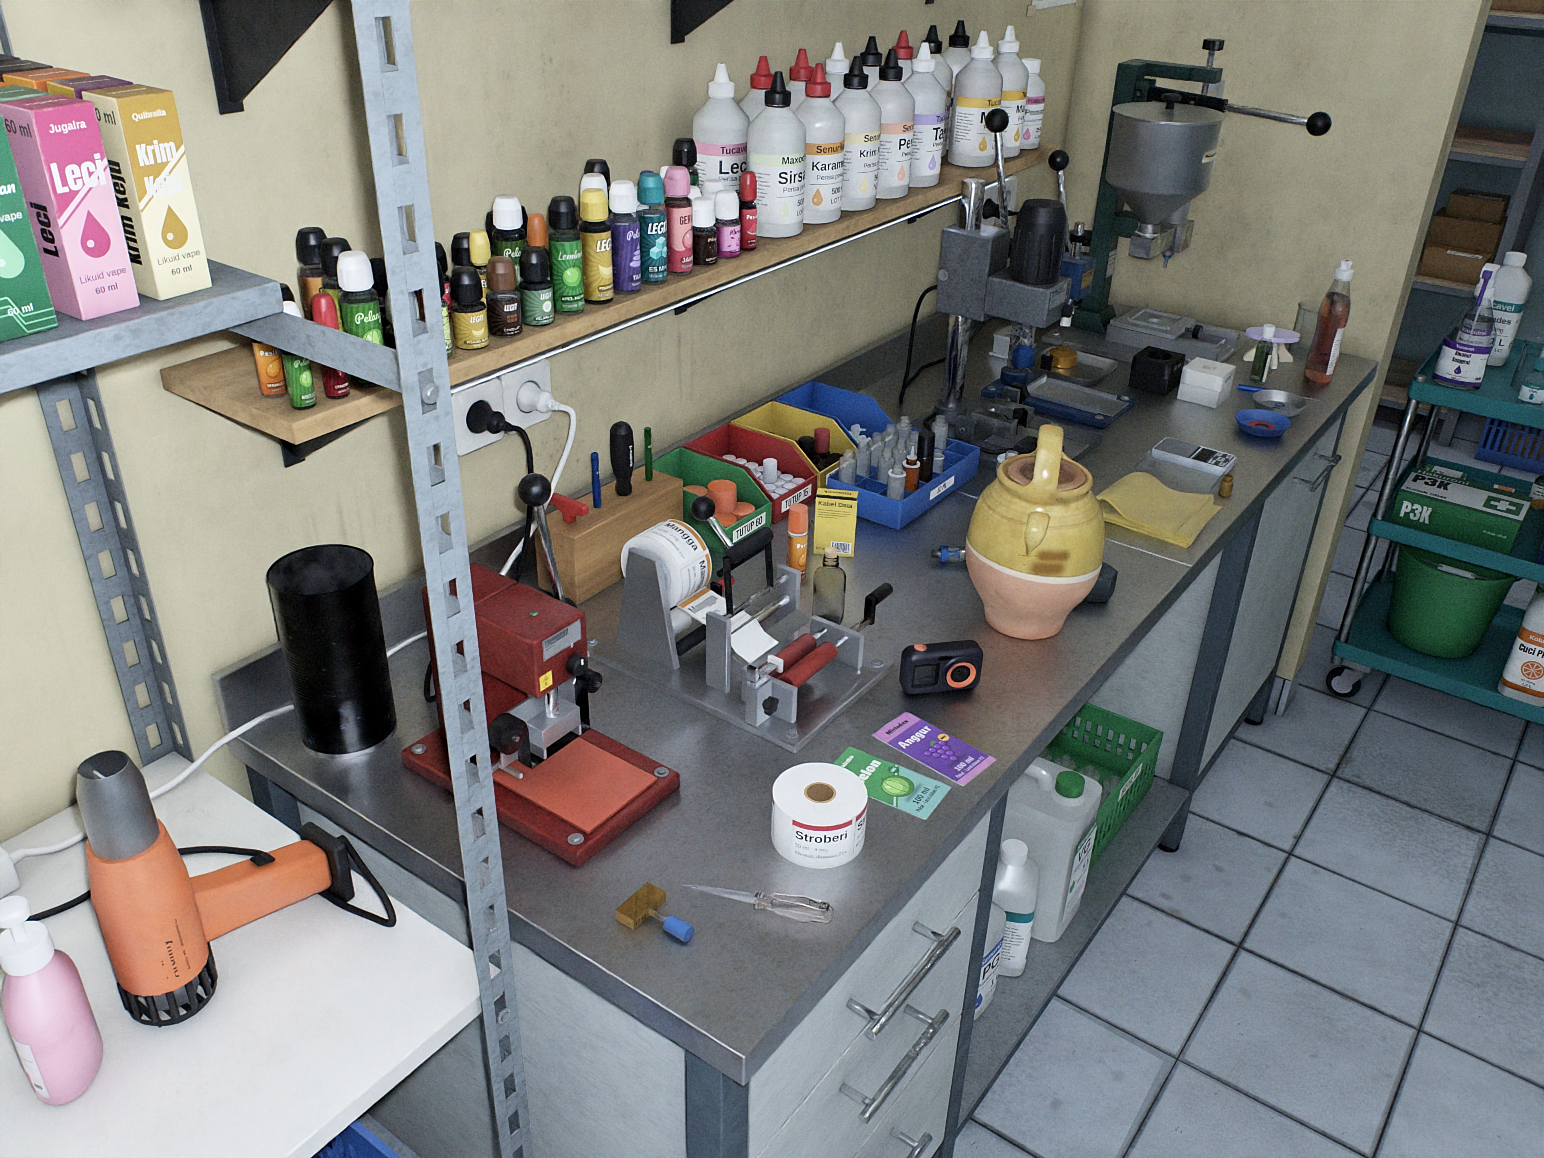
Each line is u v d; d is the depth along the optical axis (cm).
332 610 123.1
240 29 109.3
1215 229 251.9
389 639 149.5
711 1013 104.4
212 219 116.9
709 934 111.9
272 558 134.3
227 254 119.2
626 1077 121.1
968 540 152.1
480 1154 149.5
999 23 224.6
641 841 122.0
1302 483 223.4
